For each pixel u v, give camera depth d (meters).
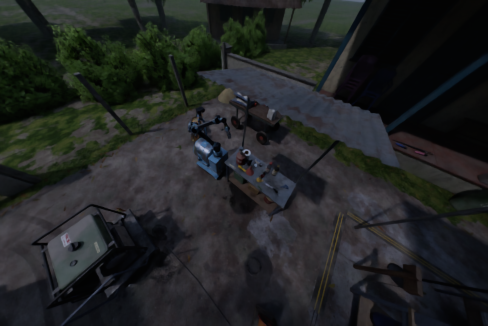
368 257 2.021
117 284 1.489
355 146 0.546
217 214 2.290
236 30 6.280
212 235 2.093
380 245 2.128
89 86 2.329
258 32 6.999
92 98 4.078
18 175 2.229
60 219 2.122
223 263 1.889
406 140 3.103
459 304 1.755
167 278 1.763
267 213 2.342
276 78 1.218
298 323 1.582
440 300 1.769
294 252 2.011
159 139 3.304
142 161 2.878
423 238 2.224
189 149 3.154
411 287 1.299
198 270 1.829
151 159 2.922
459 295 1.625
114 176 2.628
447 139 3.205
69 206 2.247
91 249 1.219
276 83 1.095
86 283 1.231
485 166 2.723
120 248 1.263
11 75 3.236
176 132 3.489
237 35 6.335
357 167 3.080
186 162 2.921
